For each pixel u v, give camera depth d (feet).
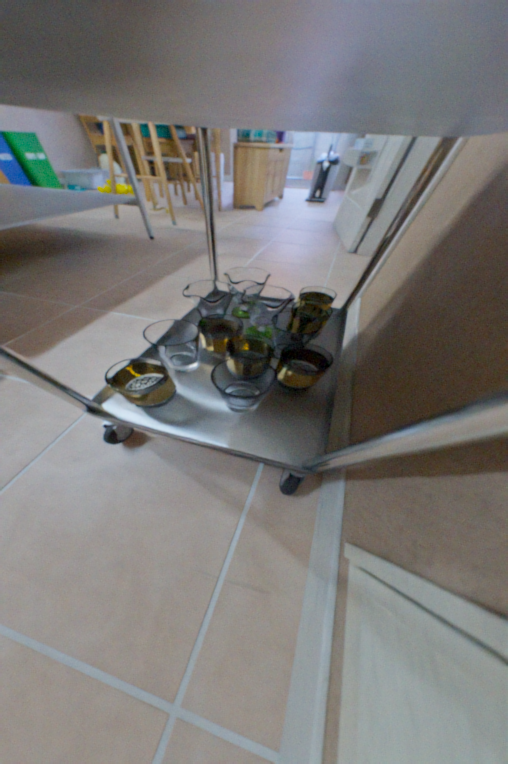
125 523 1.206
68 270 3.380
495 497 0.477
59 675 0.862
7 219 2.679
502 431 0.270
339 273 3.652
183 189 6.563
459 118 0.371
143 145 5.616
